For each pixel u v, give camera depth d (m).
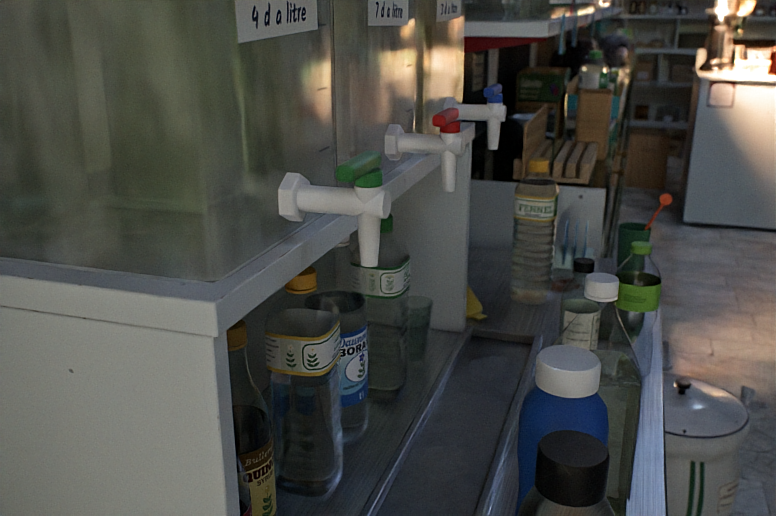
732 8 4.679
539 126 1.929
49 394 0.542
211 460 0.514
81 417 0.540
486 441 0.953
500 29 1.526
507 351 1.198
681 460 1.987
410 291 1.280
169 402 0.510
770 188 4.737
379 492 0.828
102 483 0.553
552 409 0.605
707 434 1.944
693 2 6.544
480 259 1.638
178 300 0.481
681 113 6.843
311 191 0.567
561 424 0.599
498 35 1.530
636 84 6.616
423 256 1.253
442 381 1.072
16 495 0.587
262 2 0.513
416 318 1.292
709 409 2.025
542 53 3.778
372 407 1.041
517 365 1.152
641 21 6.715
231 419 0.517
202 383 0.496
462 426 0.986
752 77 4.568
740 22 4.772
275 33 0.536
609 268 1.583
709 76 4.638
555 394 0.602
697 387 2.135
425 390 1.086
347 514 0.824
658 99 6.867
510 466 0.909
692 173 4.852
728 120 4.693
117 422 0.530
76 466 0.556
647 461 0.919
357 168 0.513
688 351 3.175
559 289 1.466
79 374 0.527
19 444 0.568
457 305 1.261
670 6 6.371
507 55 2.819
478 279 1.520
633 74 6.868
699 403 2.046
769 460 2.420
